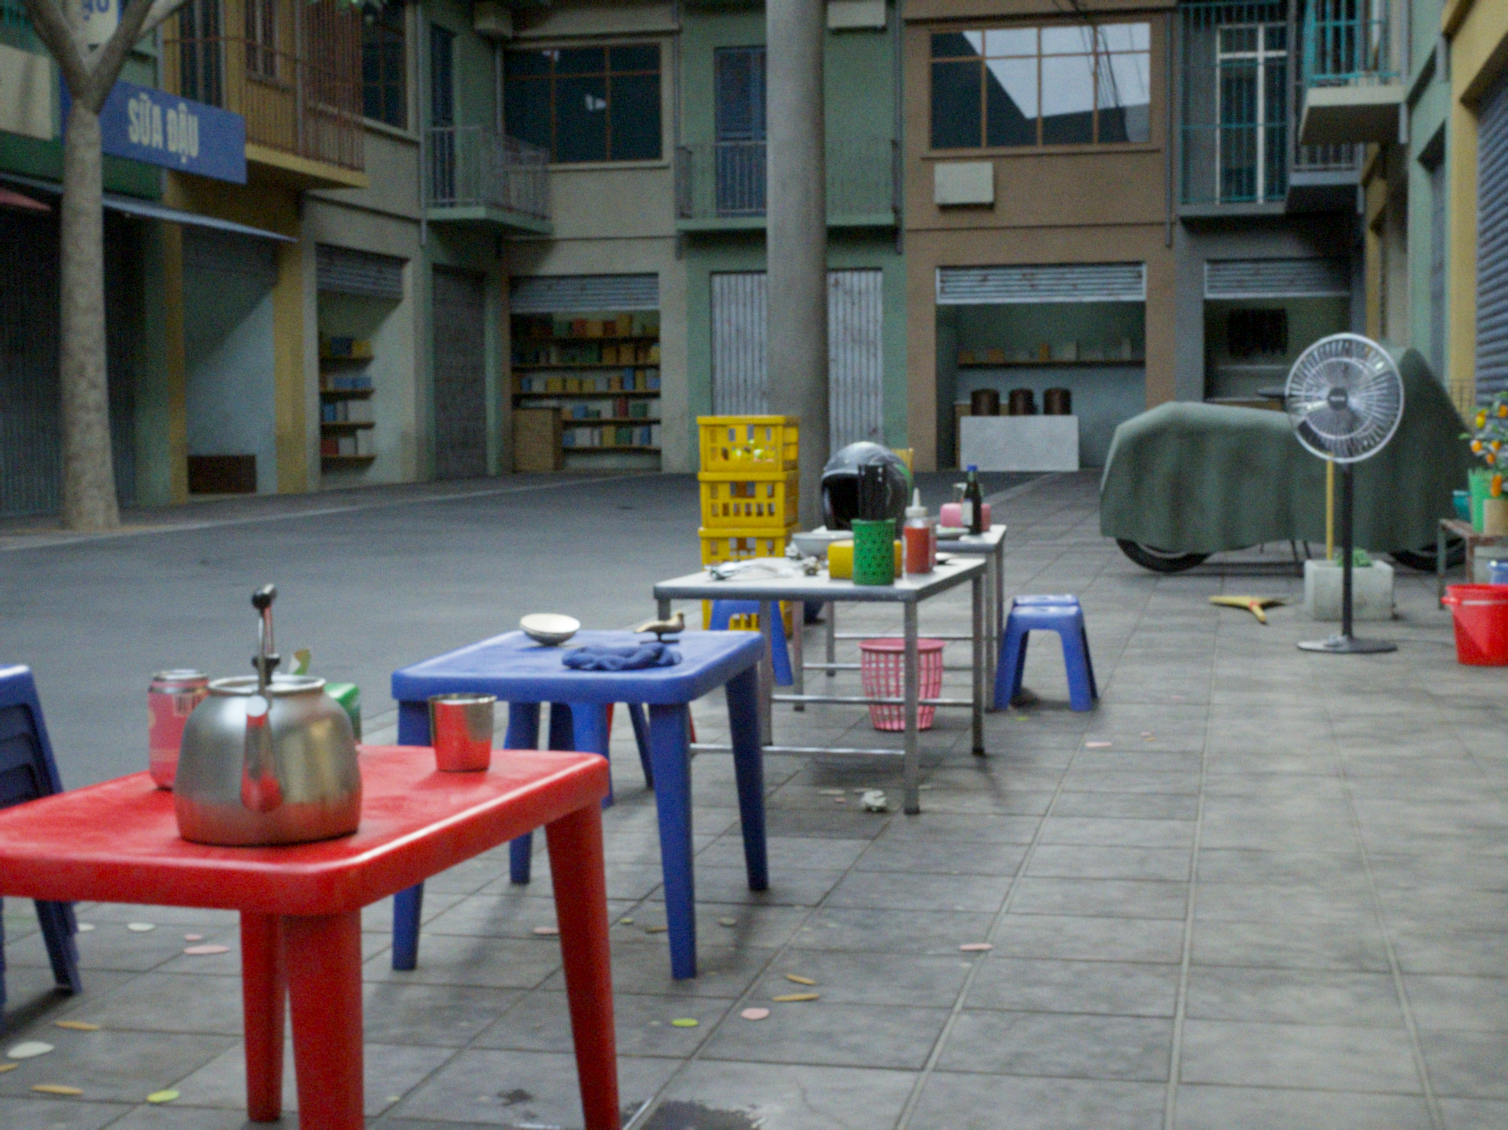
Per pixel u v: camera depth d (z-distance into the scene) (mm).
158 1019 3099
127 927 3662
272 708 2010
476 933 3593
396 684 3337
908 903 3783
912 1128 2595
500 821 2202
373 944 3525
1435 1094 2704
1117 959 3380
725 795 4863
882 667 6180
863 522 4631
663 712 3274
